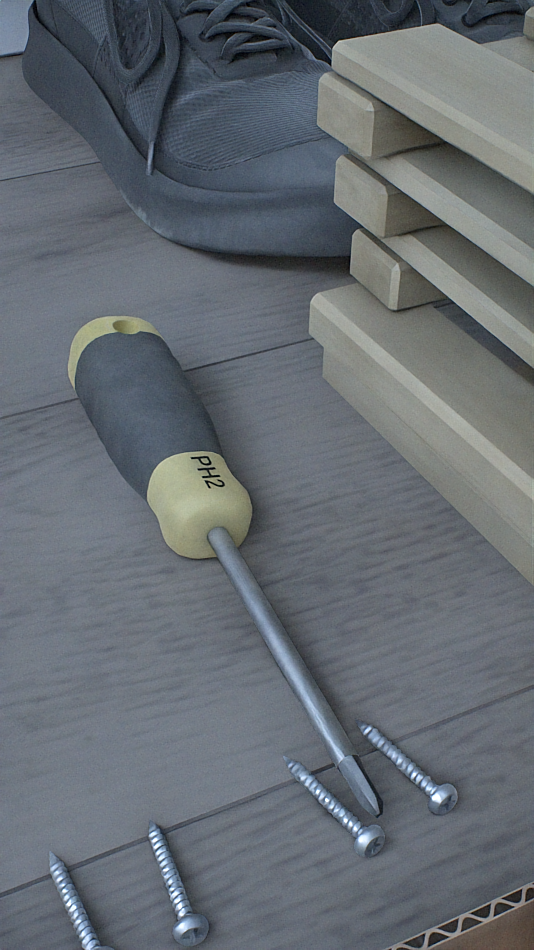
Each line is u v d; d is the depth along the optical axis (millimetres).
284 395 461
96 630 367
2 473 424
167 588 381
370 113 387
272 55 556
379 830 305
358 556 393
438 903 298
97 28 599
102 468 426
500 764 330
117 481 421
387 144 395
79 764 329
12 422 446
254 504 412
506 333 381
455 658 360
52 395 460
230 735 337
